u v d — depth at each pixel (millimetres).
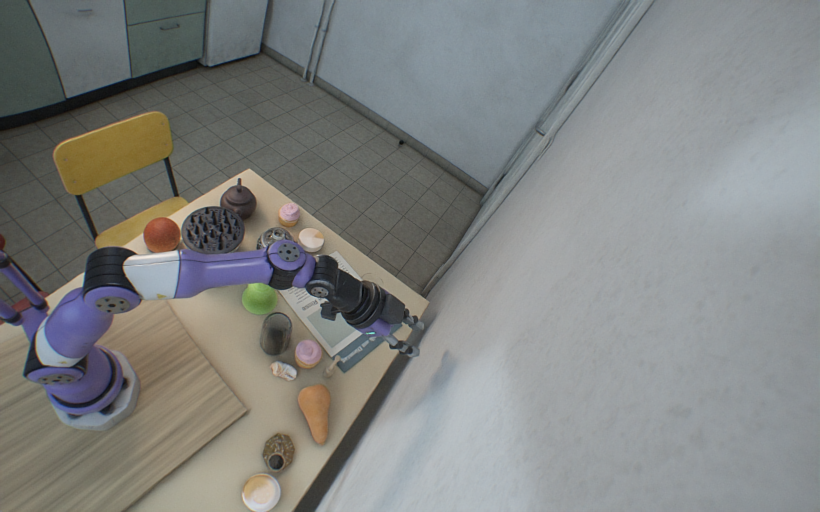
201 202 945
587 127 707
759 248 128
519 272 509
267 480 583
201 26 2266
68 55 1595
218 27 2345
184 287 365
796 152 136
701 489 93
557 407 206
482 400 323
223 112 2336
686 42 379
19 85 1487
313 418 676
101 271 321
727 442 95
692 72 311
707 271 154
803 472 77
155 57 2102
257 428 660
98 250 334
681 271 175
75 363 402
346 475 616
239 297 822
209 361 705
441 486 267
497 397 298
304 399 681
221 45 2488
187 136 2075
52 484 463
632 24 881
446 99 2534
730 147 187
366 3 2386
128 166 1031
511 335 371
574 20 1853
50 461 477
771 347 100
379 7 2363
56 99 1674
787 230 119
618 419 151
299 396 695
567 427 183
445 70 2415
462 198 2699
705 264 158
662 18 596
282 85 2804
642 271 214
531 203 784
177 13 2025
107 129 903
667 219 220
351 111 2911
